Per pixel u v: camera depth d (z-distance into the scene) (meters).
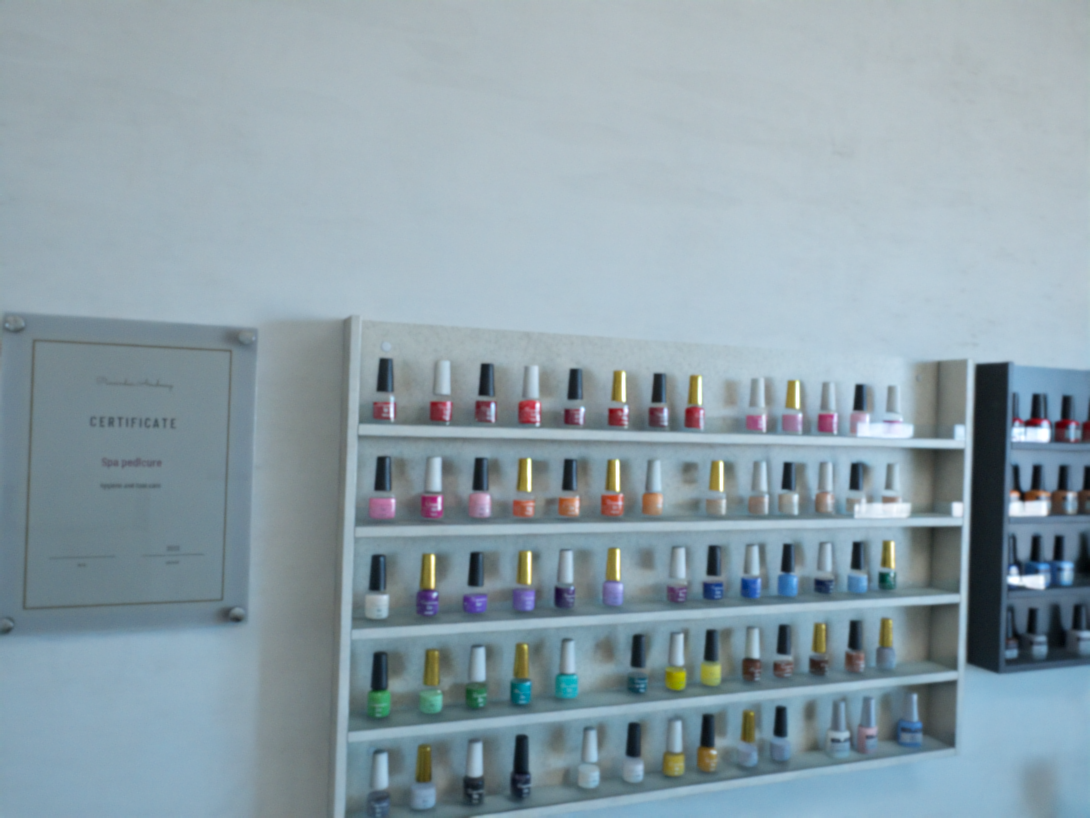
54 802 0.901
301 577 0.988
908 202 1.303
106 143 0.913
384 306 1.020
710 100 1.178
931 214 1.319
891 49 1.289
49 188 0.895
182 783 0.945
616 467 1.087
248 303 0.966
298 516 0.987
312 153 0.989
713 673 1.136
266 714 0.976
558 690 1.067
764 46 1.208
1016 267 1.383
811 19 1.237
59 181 0.898
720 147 1.184
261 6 0.968
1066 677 1.430
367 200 1.012
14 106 0.883
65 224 0.900
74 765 0.907
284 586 0.982
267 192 0.972
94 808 0.914
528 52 1.083
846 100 1.260
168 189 0.935
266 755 0.976
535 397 1.046
